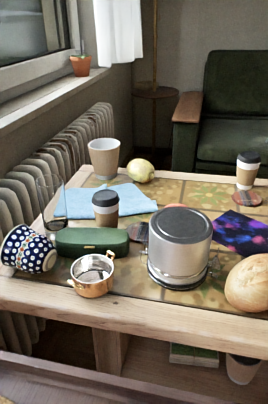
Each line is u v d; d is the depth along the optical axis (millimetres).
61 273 680
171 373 977
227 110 2382
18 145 1138
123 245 699
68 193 972
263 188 978
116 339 930
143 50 2542
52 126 1375
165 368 991
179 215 639
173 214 642
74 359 1216
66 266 698
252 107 2323
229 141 1923
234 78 2292
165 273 618
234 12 2284
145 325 569
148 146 2919
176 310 588
